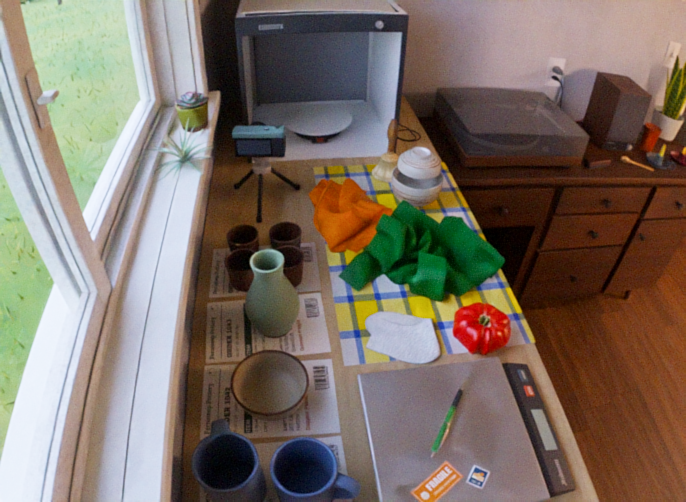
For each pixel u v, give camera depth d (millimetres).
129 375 506
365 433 694
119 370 510
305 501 541
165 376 509
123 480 413
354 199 1092
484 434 649
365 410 681
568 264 1703
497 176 1378
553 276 1740
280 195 1139
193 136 915
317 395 741
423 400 694
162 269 636
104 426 454
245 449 585
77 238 482
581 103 1690
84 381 463
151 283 615
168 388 498
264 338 823
